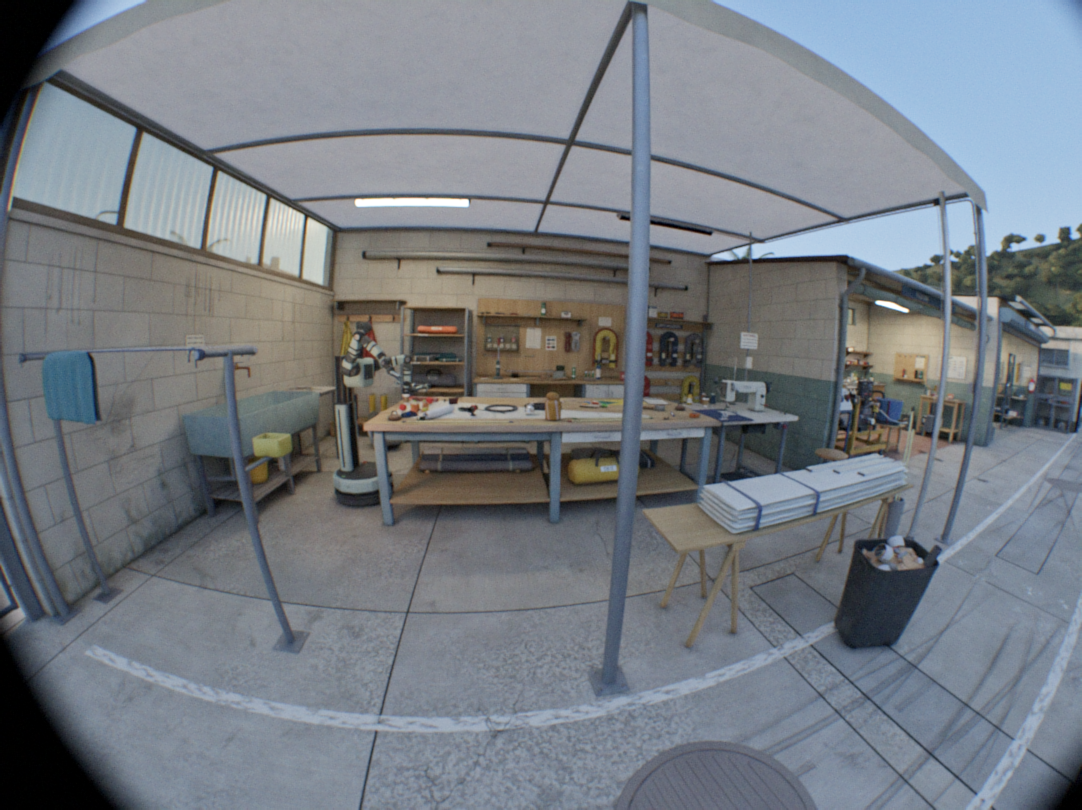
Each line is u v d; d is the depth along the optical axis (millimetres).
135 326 1217
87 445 856
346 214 3536
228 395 916
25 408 489
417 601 1539
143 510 1209
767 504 1378
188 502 1636
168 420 1522
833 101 1299
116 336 1073
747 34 927
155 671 581
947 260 1691
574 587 1802
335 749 665
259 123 1422
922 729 641
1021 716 456
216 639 888
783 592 1668
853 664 1065
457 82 1456
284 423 2338
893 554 1204
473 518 2520
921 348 5470
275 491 2403
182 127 1143
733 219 3551
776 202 2876
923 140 1254
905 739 634
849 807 479
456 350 4783
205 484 1741
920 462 3685
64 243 634
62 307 685
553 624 1499
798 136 1701
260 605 1192
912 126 1224
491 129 2030
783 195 2629
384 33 1004
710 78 1363
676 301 5497
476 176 2787
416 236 4444
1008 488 2457
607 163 2538
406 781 634
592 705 1041
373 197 3007
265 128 1501
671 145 2152
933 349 5200
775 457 4054
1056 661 559
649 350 5386
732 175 2509
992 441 4408
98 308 923
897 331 6027
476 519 2510
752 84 1342
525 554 2106
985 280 1610
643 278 968
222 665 785
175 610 911
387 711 881
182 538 1424
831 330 3236
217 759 434
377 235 4299
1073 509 1638
